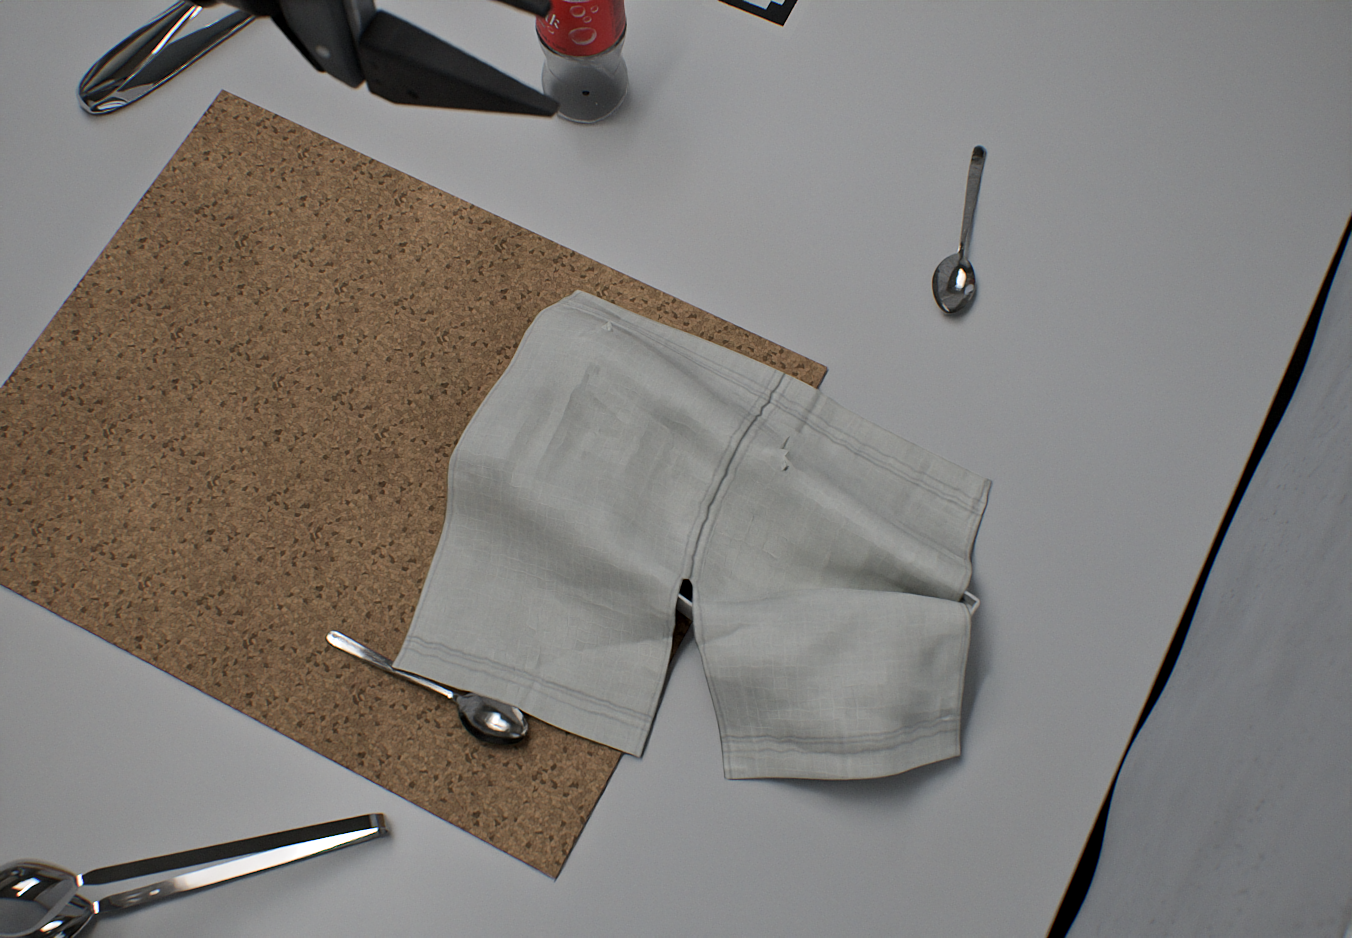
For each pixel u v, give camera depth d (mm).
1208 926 656
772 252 1122
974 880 966
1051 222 1133
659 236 1126
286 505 1045
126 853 967
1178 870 763
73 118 1157
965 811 981
